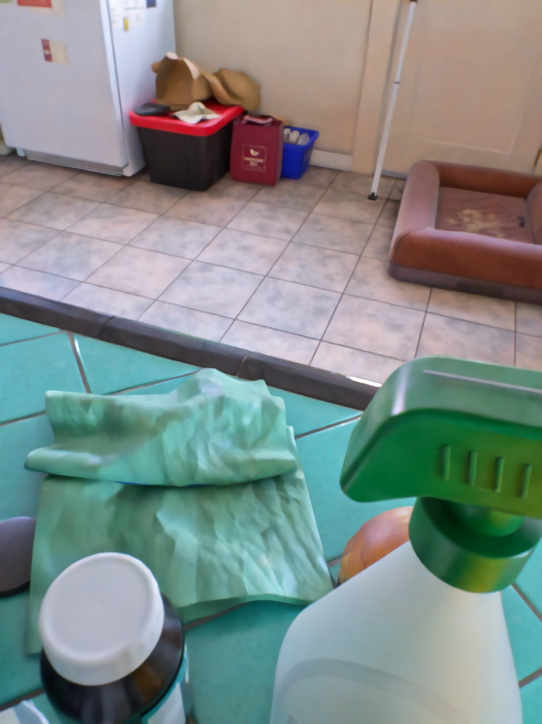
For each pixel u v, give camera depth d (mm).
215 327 2092
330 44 2992
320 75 3103
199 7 3106
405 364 143
